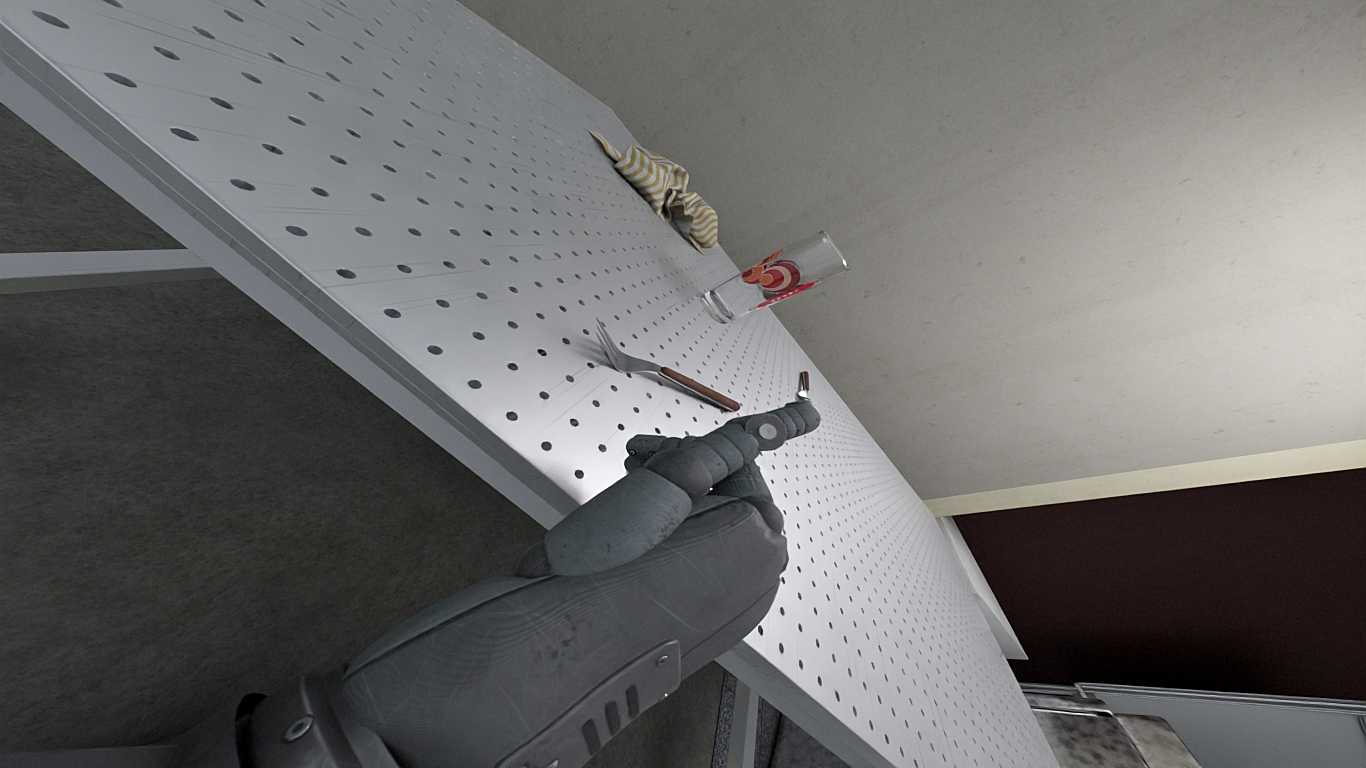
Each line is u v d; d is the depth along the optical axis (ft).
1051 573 6.451
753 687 0.866
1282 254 2.315
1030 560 6.403
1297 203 2.176
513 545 2.854
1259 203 2.215
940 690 1.261
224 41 0.529
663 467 0.347
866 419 3.798
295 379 2.386
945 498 4.126
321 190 0.521
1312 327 2.479
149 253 1.658
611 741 2.628
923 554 2.291
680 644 0.276
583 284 0.927
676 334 1.230
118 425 1.768
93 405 1.745
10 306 1.721
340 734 0.195
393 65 0.819
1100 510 5.476
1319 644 5.850
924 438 3.750
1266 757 6.093
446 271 0.609
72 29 0.397
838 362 3.513
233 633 1.695
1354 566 4.966
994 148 2.376
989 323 2.978
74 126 0.451
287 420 2.246
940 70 2.238
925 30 2.161
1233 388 2.800
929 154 2.475
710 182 2.911
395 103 0.750
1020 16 2.041
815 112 2.502
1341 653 5.840
